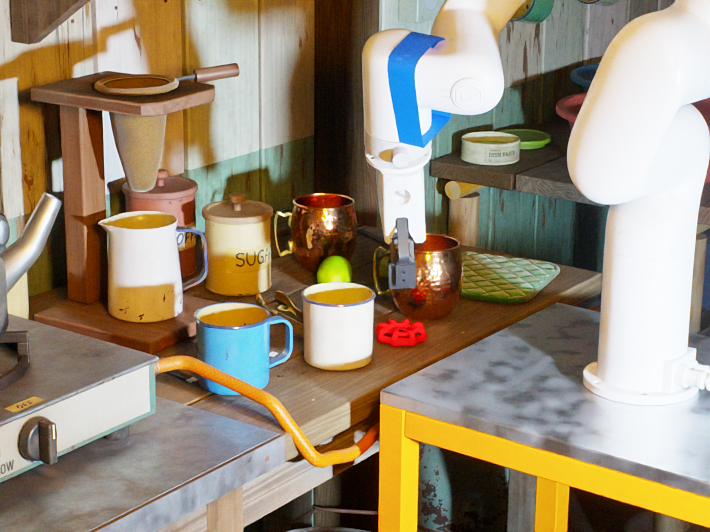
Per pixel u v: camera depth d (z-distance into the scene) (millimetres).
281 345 1991
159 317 2009
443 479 2613
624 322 1723
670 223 1686
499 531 2611
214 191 2450
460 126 2993
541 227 3321
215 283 2173
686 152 1660
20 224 2137
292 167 2598
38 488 1591
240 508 1734
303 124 2601
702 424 1677
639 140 1586
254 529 2692
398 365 1927
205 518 1691
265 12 2472
